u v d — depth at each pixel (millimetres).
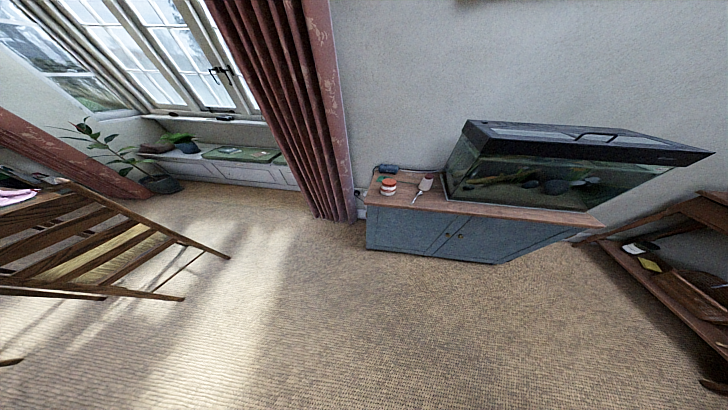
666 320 1004
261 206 1716
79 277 709
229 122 1658
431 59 612
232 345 850
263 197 1837
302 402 711
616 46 529
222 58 1337
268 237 1403
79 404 688
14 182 1412
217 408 692
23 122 1104
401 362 820
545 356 856
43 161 1323
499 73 620
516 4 488
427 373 793
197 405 696
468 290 1108
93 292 692
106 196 1763
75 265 750
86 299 929
